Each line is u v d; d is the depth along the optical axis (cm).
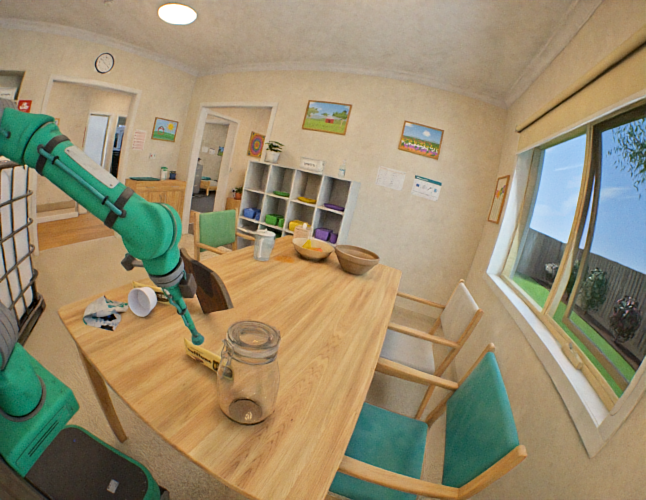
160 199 326.7
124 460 56.2
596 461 24.6
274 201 309.9
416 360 137.1
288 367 71.0
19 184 86.0
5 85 76.5
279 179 303.6
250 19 172.7
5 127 14.3
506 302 138.7
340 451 46.4
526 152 164.2
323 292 126.7
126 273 230.8
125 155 278.1
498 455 39.1
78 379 97.8
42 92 128.3
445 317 153.8
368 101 261.4
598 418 34.9
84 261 220.6
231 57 270.7
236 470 36.6
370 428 85.7
